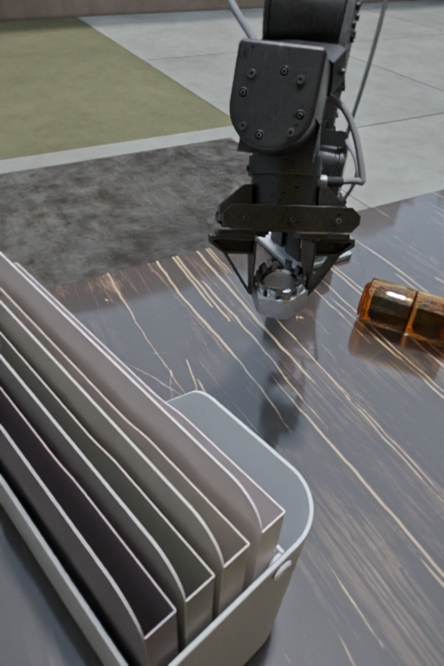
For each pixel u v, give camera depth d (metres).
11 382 0.321
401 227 0.942
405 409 0.605
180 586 0.227
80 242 2.580
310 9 0.384
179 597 0.234
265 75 0.345
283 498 0.362
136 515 0.302
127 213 2.829
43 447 0.305
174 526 0.273
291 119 0.347
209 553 0.249
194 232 2.701
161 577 0.244
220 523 0.271
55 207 2.848
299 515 0.344
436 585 0.450
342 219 0.409
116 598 0.223
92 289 0.760
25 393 0.302
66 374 0.305
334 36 0.389
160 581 0.249
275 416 0.589
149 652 0.233
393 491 0.520
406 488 0.524
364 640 0.415
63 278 2.339
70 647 0.402
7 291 0.434
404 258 0.861
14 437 0.381
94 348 0.328
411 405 0.610
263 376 0.637
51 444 0.309
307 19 0.387
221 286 0.779
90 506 0.273
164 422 0.292
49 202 2.889
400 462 0.548
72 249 2.528
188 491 0.286
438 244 0.901
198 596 0.241
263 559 0.287
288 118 0.347
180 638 0.271
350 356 0.671
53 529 0.289
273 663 0.400
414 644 0.414
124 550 0.256
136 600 0.291
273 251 0.843
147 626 0.300
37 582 0.439
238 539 0.261
